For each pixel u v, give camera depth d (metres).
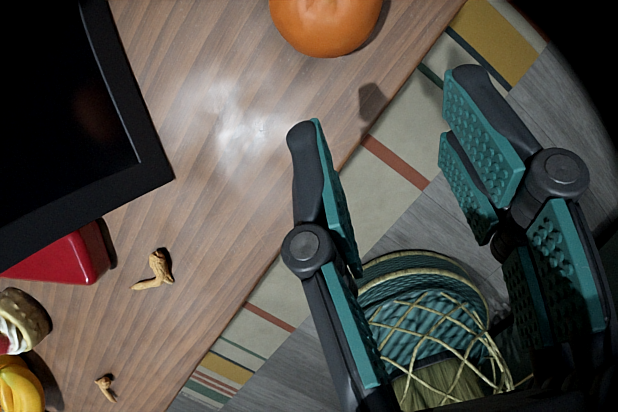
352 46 0.155
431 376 0.984
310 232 0.086
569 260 0.063
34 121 0.153
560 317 0.069
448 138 0.115
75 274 0.258
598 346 0.057
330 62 0.187
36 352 0.392
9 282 0.323
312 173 0.094
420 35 0.173
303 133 0.101
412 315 0.954
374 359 0.074
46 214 0.164
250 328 1.351
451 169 0.118
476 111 0.083
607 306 0.055
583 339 0.060
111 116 0.192
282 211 0.246
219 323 0.320
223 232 0.261
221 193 0.242
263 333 1.360
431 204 0.981
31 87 0.147
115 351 0.365
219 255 0.274
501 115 0.079
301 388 1.552
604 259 0.861
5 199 0.146
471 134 0.091
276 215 0.248
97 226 0.263
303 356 1.421
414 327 0.980
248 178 0.234
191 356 0.353
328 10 0.134
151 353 0.359
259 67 0.192
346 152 0.217
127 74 0.194
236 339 1.397
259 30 0.180
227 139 0.220
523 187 0.077
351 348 0.072
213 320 0.318
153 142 0.218
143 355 0.362
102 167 0.191
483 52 0.730
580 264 0.060
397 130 0.869
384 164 0.925
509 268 0.102
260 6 0.173
